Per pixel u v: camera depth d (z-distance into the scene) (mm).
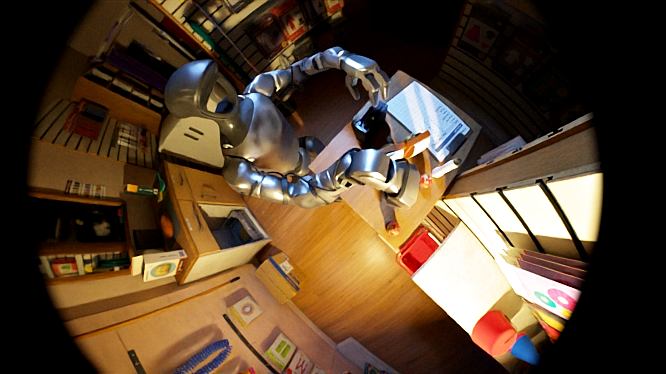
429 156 453
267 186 350
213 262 849
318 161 574
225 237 1352
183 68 175
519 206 148
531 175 123
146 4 913
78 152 447
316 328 1185
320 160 572
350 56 325
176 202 797
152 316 410
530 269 124
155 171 1201
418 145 374
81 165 452
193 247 677
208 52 807
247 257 1289
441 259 401
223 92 1224
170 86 176
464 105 996
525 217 142
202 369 336
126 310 319
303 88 1624
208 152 1515
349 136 553
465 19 475
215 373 390
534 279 103
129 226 647
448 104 447
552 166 82
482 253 347
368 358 916
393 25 1339
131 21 933
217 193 1282
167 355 313
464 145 412
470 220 349
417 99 486
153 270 489
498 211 212
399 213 460
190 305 639
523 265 143
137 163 1009
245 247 1083
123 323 242
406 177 254
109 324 207
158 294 537
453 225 491
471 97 959
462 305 332
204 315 654
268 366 600
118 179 743
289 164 540
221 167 1881
